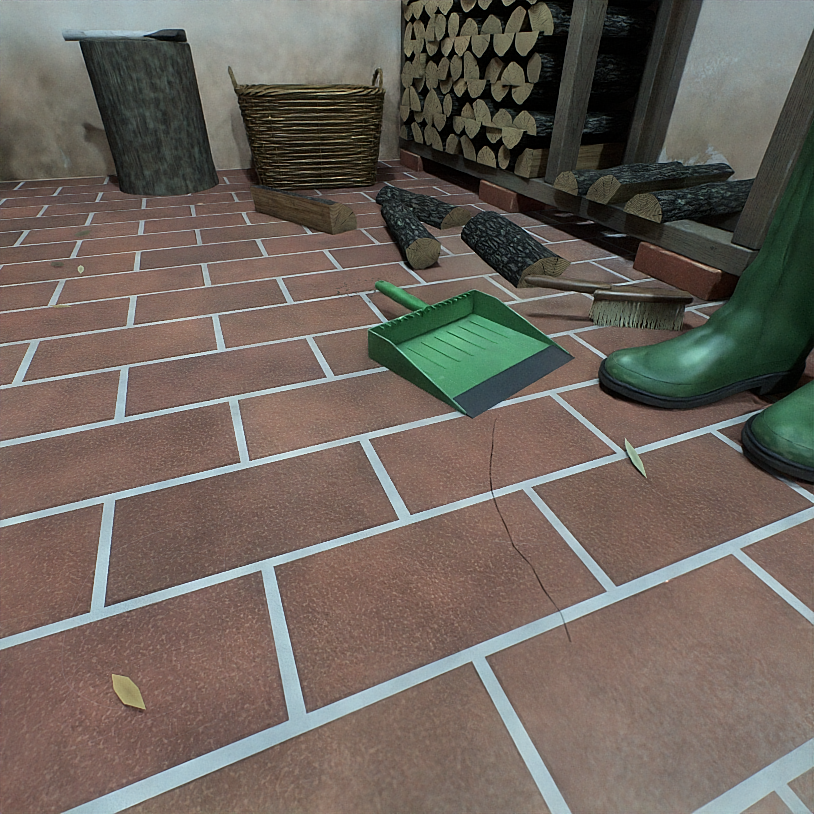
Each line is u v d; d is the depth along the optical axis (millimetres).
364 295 972
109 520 495
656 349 680
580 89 1192
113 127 1554
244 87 1782
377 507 510
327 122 1614
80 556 457
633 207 1064
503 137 1423
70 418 631
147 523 490
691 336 674
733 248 897
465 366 739
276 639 395
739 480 549
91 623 403
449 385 695
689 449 592
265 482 539
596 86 1352
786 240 581
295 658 382
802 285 597
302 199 1302
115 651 384
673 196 1027
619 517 502
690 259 981
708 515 506
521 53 1287
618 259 1159
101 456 571
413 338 814
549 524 494
